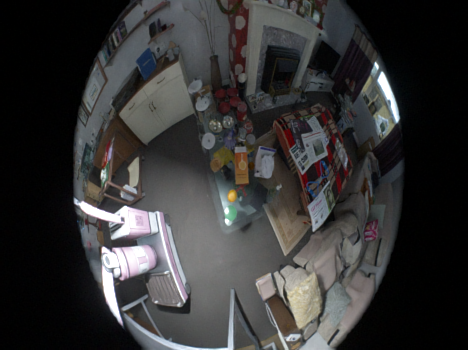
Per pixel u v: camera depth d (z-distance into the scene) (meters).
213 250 1.043
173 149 1.349
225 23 0.860
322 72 1.599
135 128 0.975
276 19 0.662
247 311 0.821
